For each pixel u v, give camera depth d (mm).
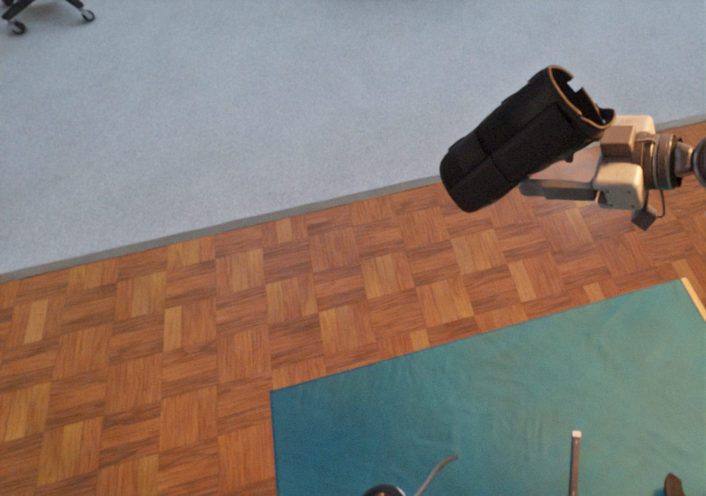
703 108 2674
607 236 2250
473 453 1022
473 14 3145
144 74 2883
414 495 926
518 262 2184
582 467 1005
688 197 2360
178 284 2149
